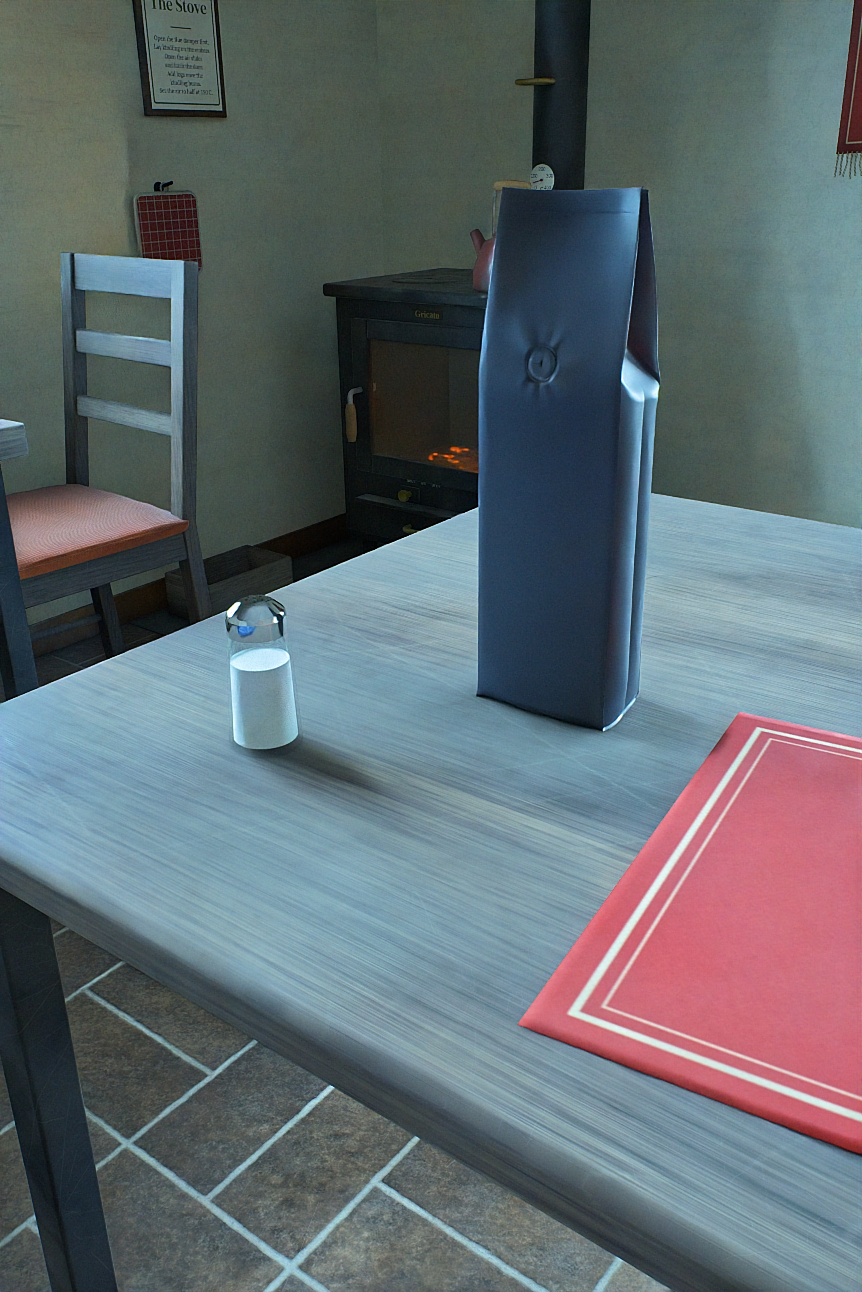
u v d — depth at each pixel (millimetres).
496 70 2845
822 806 569
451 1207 1230
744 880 512
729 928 481
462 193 3022
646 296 583
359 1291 1140
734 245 2621
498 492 633
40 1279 1157
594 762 614
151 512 2038
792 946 469
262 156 2811
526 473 617
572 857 532
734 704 677
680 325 2766
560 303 586
